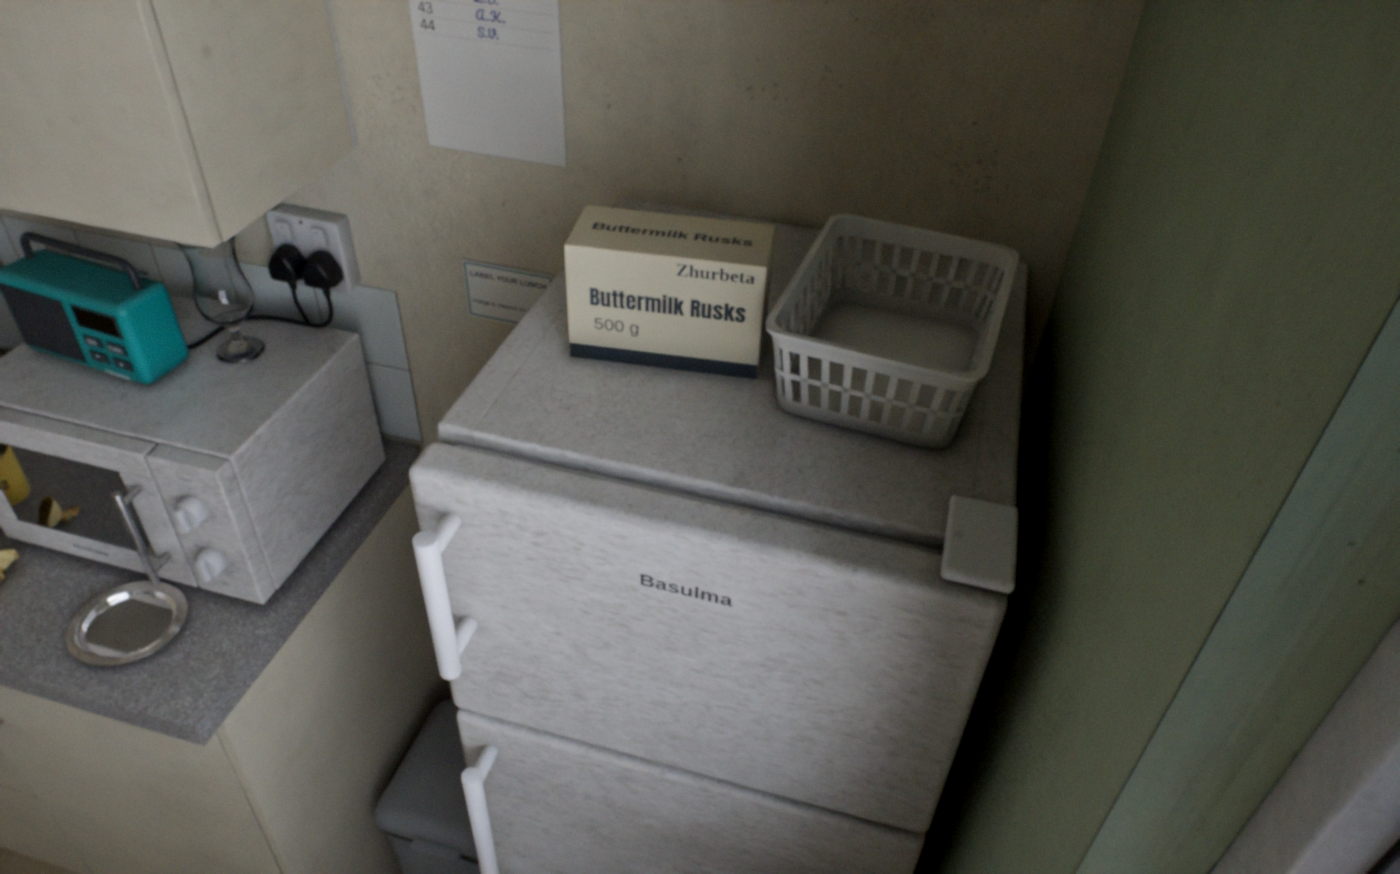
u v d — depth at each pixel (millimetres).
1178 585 530
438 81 1337
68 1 1036
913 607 837
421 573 898
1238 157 587
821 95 1209
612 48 1245
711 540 859
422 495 924
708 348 1015
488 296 1534
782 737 999
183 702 1342
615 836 1217
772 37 1183
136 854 1778
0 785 1757
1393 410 377
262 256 1617
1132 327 779
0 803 1811
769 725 993
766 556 850
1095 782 610
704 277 964
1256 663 470
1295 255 461
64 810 1742
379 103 1384
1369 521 408
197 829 1627
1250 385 484
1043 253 1253
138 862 1801
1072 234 1228
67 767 1618
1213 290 580
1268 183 522
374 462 1684
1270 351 467
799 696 952
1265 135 544
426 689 2013
